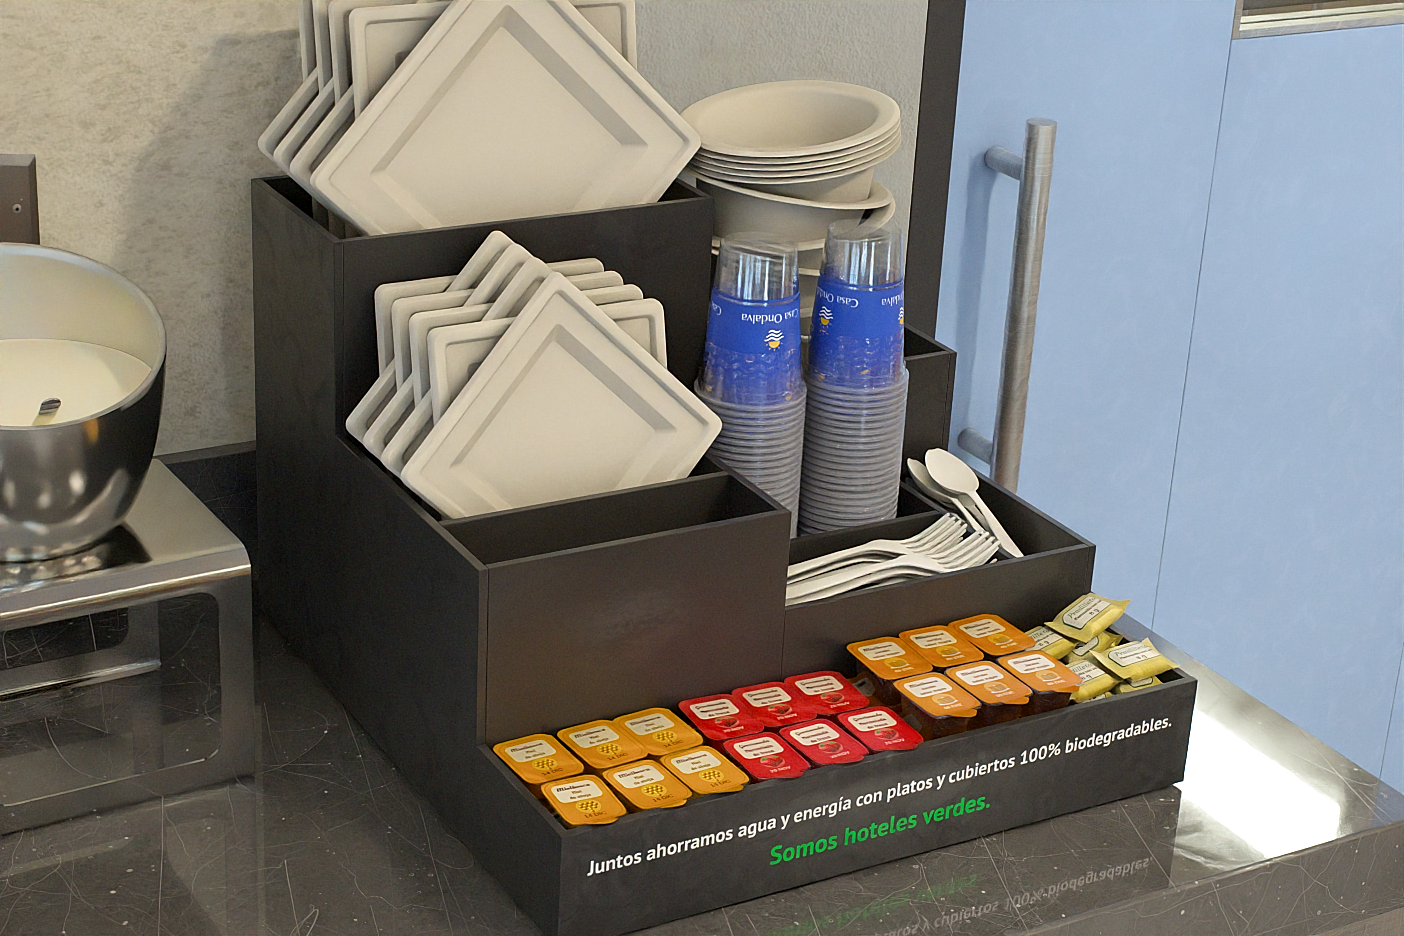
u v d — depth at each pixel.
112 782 1.480
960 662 1.527
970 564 1.584
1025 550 1.679
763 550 1.483
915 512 1.681
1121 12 2.079
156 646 1.652
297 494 1.631
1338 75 2.227
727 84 1.844
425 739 1.498
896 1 1.891
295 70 1.676
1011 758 1.493
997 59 2.033
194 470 1.725
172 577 1.454
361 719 1.590
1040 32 2.044
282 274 1.593
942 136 1.959
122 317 1.510
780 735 1.483
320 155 1.547
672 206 1.615
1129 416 2.252
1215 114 2.171
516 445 1.496
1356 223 2.306
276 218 1.587
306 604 1.649
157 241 1.672
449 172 1.570
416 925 1.394
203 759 1.509
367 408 1.517
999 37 2.026
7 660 1.654
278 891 1.418
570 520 1.484
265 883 1.425
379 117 1.526
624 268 1.614
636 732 1.456
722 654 1.497
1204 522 2.350
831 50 1.878
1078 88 2.085
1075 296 2.168
